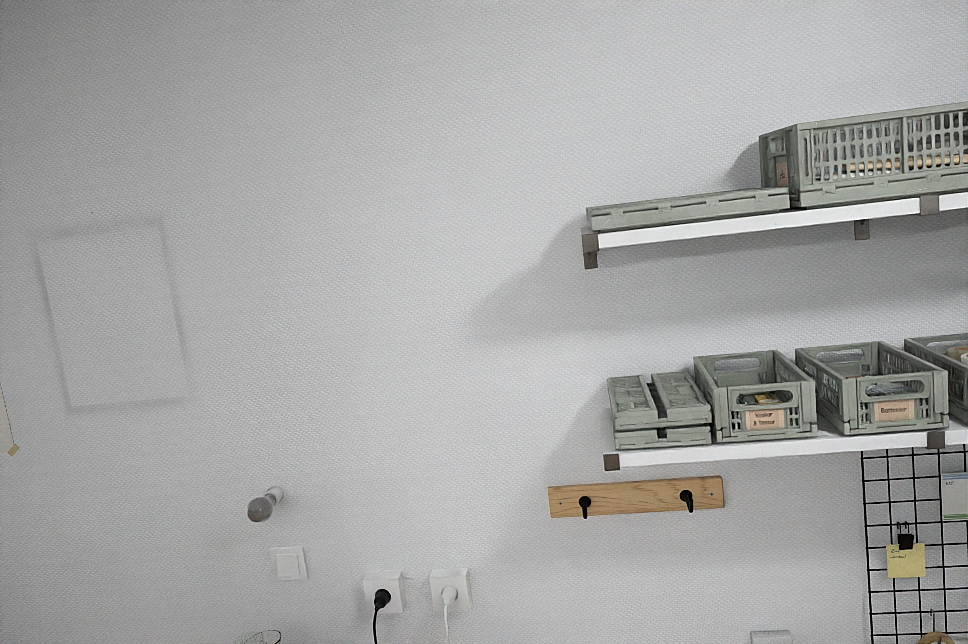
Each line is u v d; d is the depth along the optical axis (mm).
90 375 1790
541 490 1698
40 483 1857
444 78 1571
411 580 1776
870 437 1291
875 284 1534
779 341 1577
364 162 1622
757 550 1659
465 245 1625
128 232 1717
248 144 1647
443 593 1712
